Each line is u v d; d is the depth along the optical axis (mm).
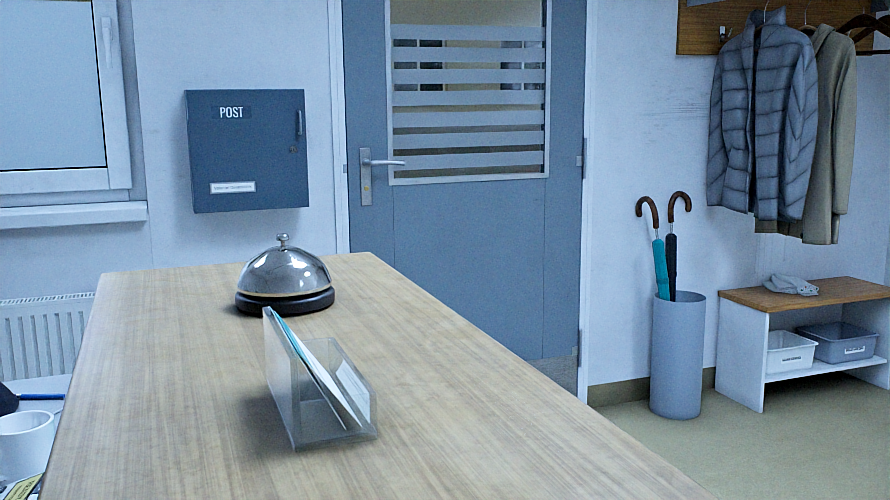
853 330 3481
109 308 671
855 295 3223
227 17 2476
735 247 3333
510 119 2877
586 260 3076
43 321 2364
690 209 3182
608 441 405
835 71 2771
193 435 417
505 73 2839
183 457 392
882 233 3612
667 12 3019
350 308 663
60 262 2434
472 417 437
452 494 353
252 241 2627
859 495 2508
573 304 3092
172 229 2532
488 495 352
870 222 3574
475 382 490
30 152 2471
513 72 2849
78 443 409
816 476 2634
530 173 2923
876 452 2803
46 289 2434
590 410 445
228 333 596
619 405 3248
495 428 422
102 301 694
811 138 2713
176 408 454
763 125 2853
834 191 2845
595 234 3083
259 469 379
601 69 2964
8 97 2424
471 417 437
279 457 391
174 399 467
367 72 2649
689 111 3133
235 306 673
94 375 509
